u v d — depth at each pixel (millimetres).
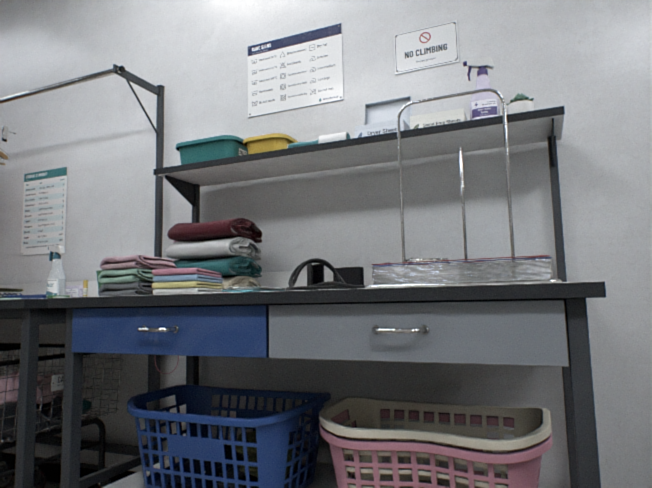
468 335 1073
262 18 2184
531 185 1689
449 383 1734
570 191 1640
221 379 2097
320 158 1812
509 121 1463
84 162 2532
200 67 2295
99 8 2592
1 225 2738
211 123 2240
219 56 2258
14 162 2744
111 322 1471
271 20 2165
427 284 1159
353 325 1177
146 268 1609
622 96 1606
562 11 1701
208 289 1527
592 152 1625
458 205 1778
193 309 1360
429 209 1818
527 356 1024
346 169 1961
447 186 1800
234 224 1832
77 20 2650
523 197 1695
